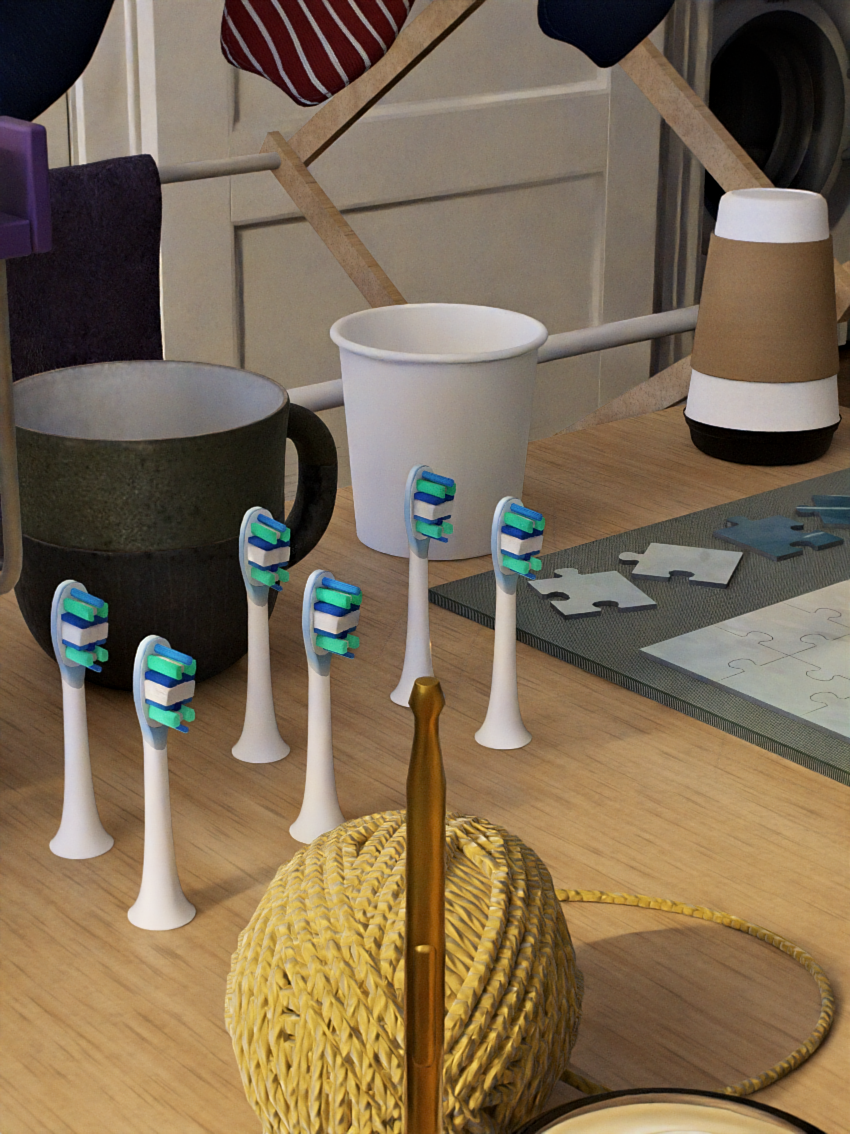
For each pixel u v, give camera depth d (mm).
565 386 3193
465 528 807
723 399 917
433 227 2966
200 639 677
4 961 541
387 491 805
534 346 793
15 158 481
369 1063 417
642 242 3213
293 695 695
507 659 653
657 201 3268
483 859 449
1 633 742
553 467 918
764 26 3602
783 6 3587
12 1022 515
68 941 550
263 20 1076
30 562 674
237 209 2741
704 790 633
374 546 820
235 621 682
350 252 1618
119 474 648
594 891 570
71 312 1567
